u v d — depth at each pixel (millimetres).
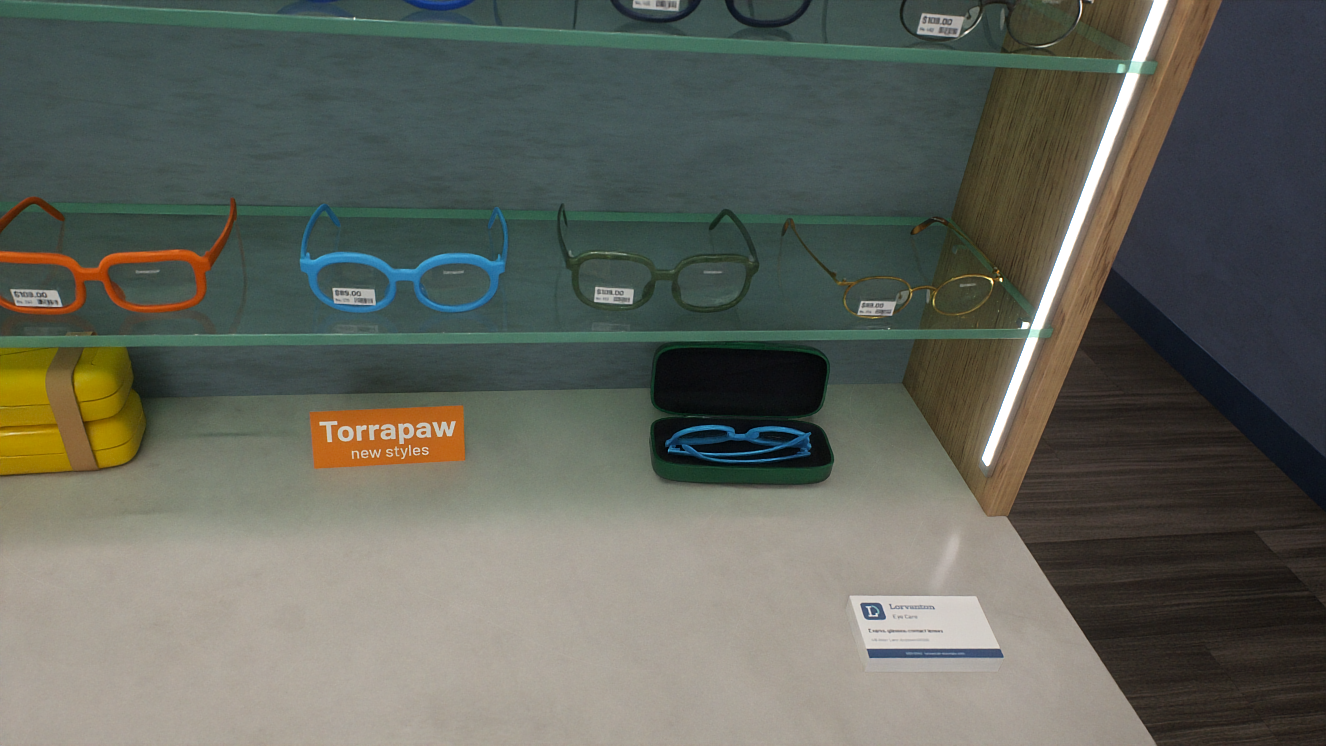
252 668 558
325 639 579
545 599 622
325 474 700
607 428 778
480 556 648
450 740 532
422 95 652
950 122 730
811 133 716
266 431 733
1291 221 2150
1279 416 2187
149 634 570
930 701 585
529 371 799
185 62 615
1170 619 1762
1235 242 2309
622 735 545
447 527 667
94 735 513
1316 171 2084
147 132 636
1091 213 599
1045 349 654
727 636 612
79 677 542
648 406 808
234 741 519
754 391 784
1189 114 2451
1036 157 661
